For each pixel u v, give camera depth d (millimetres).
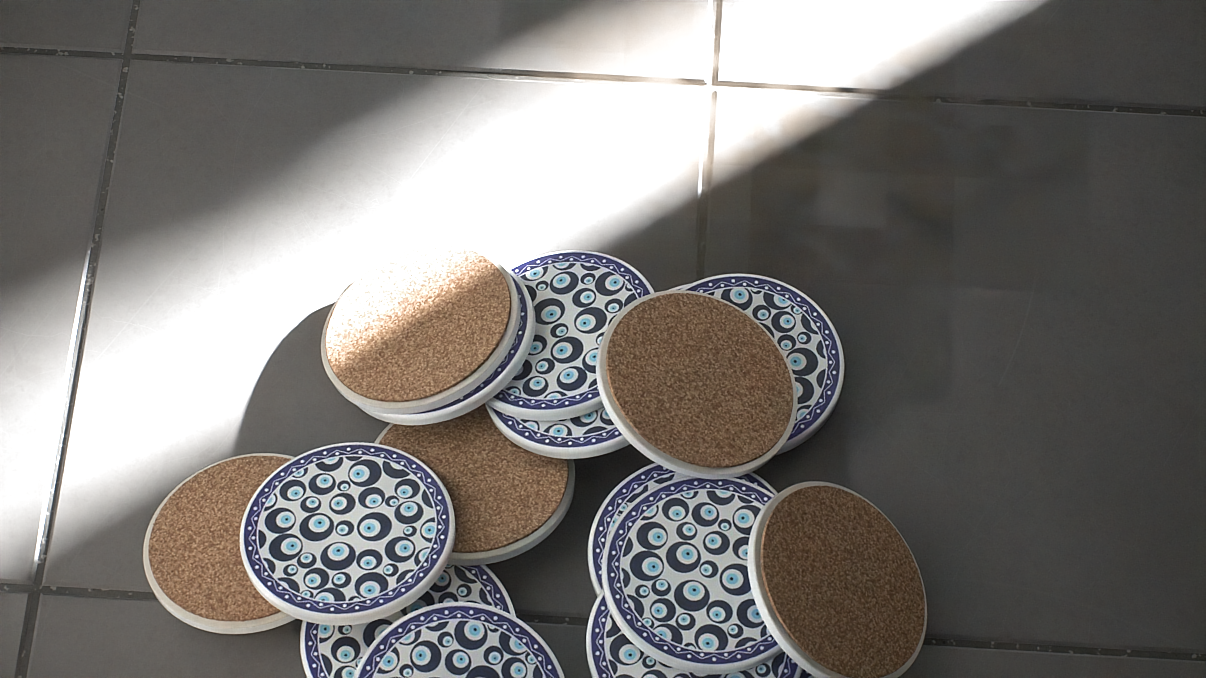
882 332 1513
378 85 1584
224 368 1504
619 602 1403
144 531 1461
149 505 1468
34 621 1441
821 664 1383
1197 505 1468
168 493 1471
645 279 1491
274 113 1576
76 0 1611
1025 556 1455
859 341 1511
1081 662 1428
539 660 1398
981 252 1535
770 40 1598
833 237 1540
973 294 1524
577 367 1465
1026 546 1457
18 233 1541
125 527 1462
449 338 1470
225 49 1595
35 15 1606
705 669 1389
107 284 1527
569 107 1577
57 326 1515
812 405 1474
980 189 1553
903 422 1489
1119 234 1540
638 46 1595
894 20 1604
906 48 1595
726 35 1599
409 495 1436
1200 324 1515
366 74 1587
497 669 1396
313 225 1543
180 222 1544
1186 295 1523
